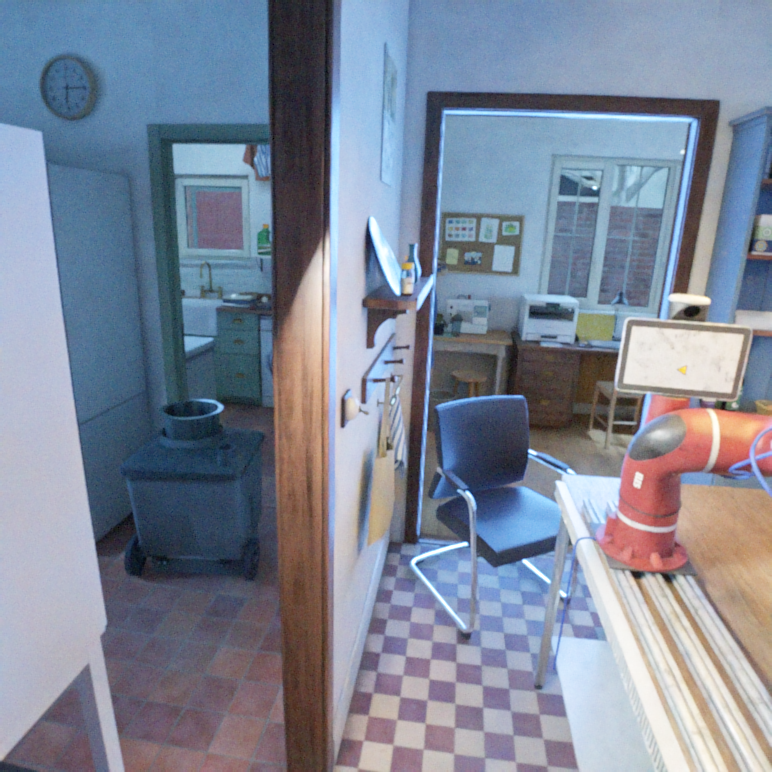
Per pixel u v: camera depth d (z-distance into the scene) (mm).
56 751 1640
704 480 2220
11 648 950
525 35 2166
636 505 1213
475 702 1908
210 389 3695
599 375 4978
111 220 2629
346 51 1180
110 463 2774
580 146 4475
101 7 2528
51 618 1048
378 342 2040
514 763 1681
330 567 1361
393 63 1842
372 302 1605
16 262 902
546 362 4424
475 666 2072
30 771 1343
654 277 4767
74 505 1095
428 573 2637
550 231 4757
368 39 1412
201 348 3516
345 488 1579
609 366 4942
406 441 2739
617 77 2164
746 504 1596
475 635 2236
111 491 2798
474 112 2292
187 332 4817
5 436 910
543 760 1693
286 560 1339
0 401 894
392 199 2132
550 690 1969
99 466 2684
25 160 899
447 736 1770
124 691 1882
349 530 1702
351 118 1285
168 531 2425
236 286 5209
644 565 1202
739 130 2100
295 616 1384
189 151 4911
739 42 2068
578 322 4688
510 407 2529
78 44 2591
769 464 1020
